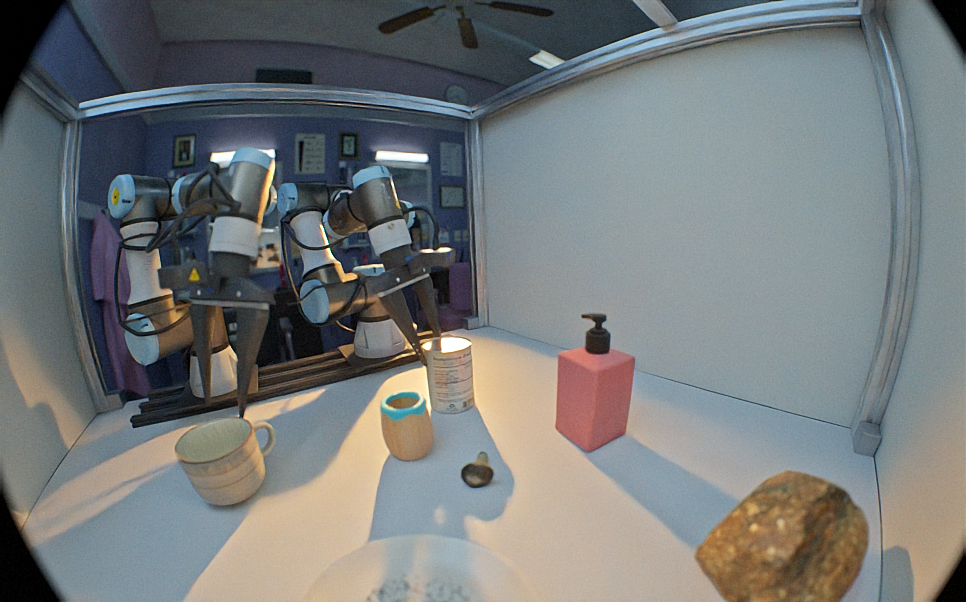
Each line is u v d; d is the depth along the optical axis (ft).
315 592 0.586
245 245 1.029
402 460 1.305
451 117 2.839
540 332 2.844
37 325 0.662
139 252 1.079
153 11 3.092
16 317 0.482
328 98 2.040
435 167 11.424
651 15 1.272
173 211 1.328
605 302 2.273
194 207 0.806
